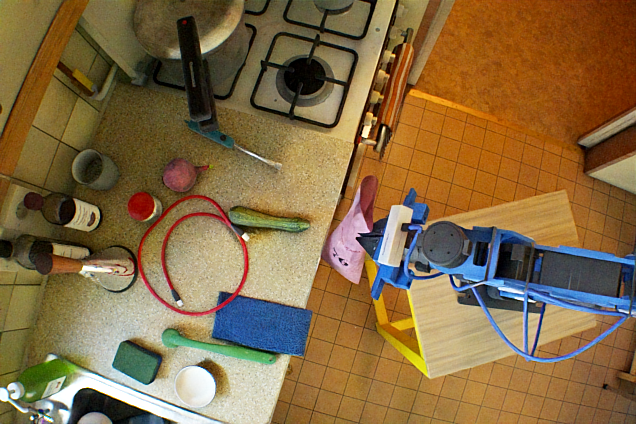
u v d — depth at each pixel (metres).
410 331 1.774
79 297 0.896
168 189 0.928
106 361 0.879
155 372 0.860
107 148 0.939
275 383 0.878
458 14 1.961
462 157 1.868
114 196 0.925
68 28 0.357
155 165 0.935
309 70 0.981
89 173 0.901
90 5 0.702
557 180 1.859
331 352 1.761
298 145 0.941
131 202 0.861
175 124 0.947
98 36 0.737
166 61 0.806
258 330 0.882
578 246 0.922
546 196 0.936
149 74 1.002
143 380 0.845
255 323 0.884
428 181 1.853
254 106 0.980
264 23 1.025
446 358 0.891
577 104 1.909
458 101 1.902
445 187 1.851
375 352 1.762
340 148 0.941
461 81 1.915
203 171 0.933
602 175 1.806
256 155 0.919
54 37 0.343
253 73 1.007
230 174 0.933
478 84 1.914
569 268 0.564
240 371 0.881
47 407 0.860
